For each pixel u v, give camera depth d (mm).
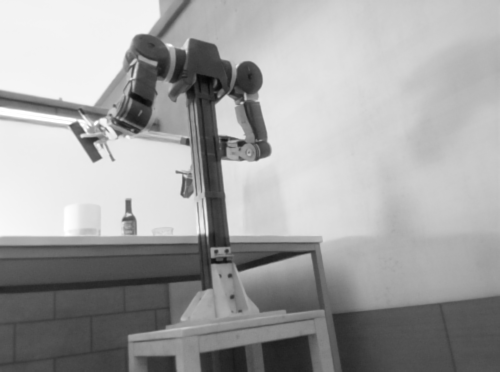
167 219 2362
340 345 1727
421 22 1578
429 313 1447
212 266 1078
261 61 2320
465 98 1426
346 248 1760
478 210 1364
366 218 1694
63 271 1625
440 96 1496
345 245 1765
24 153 2054
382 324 1584
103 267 1654
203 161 1167
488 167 1351
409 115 1584
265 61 2292
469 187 1392
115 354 2618
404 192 1573
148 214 2309
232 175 2449
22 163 2035
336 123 1858
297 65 2088
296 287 1968
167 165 2465
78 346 2514
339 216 1801
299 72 2073
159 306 2863
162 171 2435
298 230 1987
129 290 2780
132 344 1067
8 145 2025
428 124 1522
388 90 1665
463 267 1386
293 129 2072
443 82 1492
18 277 1633
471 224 1377
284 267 2042
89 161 2218
